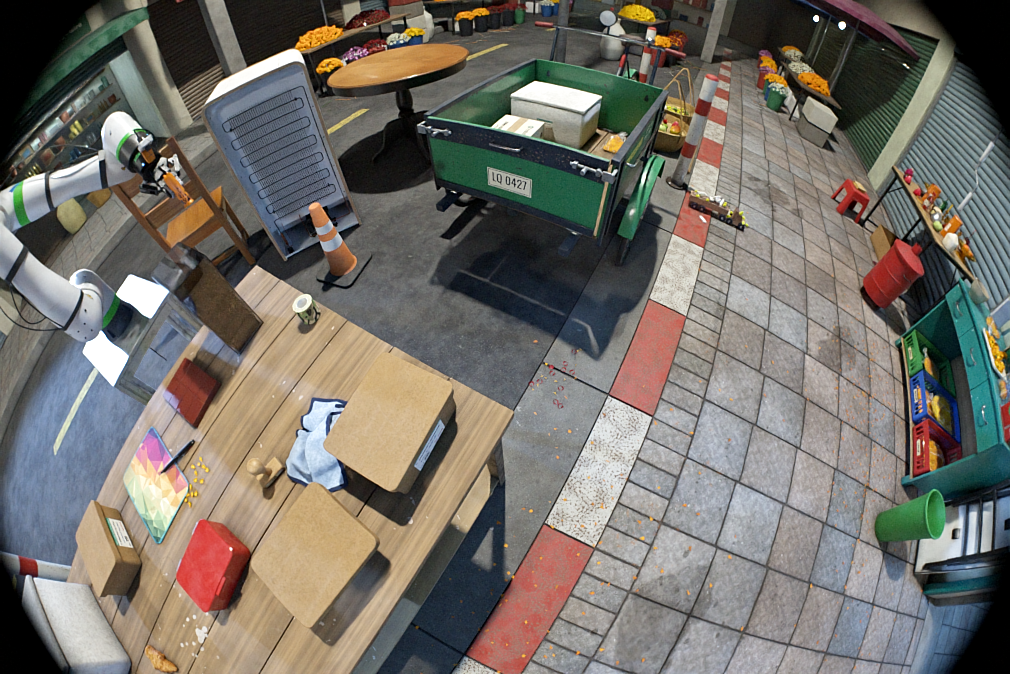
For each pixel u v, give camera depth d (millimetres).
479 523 1244
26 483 995
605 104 1700
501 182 1347
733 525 1192
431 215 2053
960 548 643
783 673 819
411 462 516
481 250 1896
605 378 1526
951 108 1060
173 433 605
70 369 1550
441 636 1028
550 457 1365
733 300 1744
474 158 1304
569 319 1674
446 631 1039
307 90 1241
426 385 573
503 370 1550
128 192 999
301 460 568
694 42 5611
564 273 1813
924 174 1741
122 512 491
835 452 1297
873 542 1033
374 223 2038
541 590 1118
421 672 951
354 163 2425
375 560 514
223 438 608
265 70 1057
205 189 1356
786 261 1922
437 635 1030
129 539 457
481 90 1421
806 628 906
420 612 1072
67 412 1363
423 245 1925
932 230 1200
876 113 2629
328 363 695
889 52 1947
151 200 2499
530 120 1564
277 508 547
